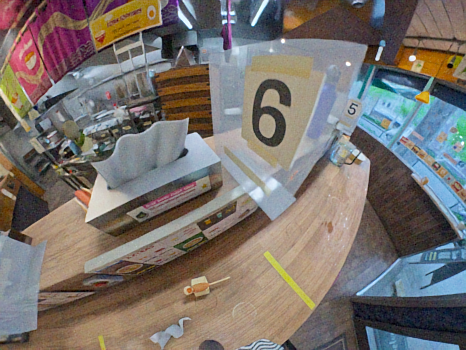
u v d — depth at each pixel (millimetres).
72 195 1195
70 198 1142
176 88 566
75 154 649
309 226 360
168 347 101
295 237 336
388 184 1022
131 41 565
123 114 627
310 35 1286
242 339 137
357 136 1582
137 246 139
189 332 141
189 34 1546
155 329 128
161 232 162
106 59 686
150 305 172
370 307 327
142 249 145
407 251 542
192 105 679
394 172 923
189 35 1564
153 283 217
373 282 560
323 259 273
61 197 1099
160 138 170
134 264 159
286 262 282
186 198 195
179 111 698
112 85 2420
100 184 139
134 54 934
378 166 1203
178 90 578
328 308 544
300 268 265
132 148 138
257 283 245
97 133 794
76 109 2434
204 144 220
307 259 281
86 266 88
